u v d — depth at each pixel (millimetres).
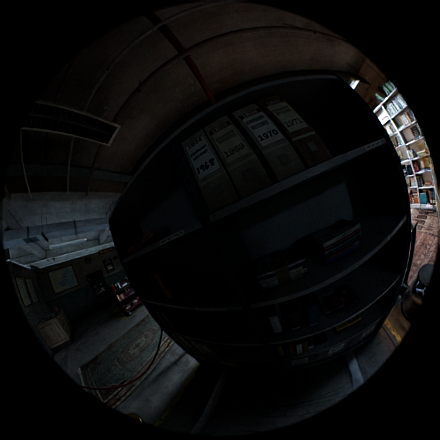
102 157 989
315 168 213
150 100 708
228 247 375
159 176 552
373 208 249
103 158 1018
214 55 367
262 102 231
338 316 207
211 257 686
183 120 1214
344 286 310
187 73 545
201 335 484
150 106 789
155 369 423
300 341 278
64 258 1544
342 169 360
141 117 870
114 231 657
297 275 314
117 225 700
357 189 332
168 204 762
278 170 261
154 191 677
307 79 131
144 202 741
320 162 208
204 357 516
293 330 303
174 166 537
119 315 1773
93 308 1803
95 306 1942
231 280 321
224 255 322
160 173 531
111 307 2277
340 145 334
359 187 323
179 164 343
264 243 570
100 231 3065
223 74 661
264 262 430
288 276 325
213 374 427
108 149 960
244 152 282
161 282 522
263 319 378
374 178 193
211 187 323
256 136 266
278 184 256
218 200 320
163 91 672
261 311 400
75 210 1287
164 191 754
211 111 287
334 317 219
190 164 339
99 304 2024
